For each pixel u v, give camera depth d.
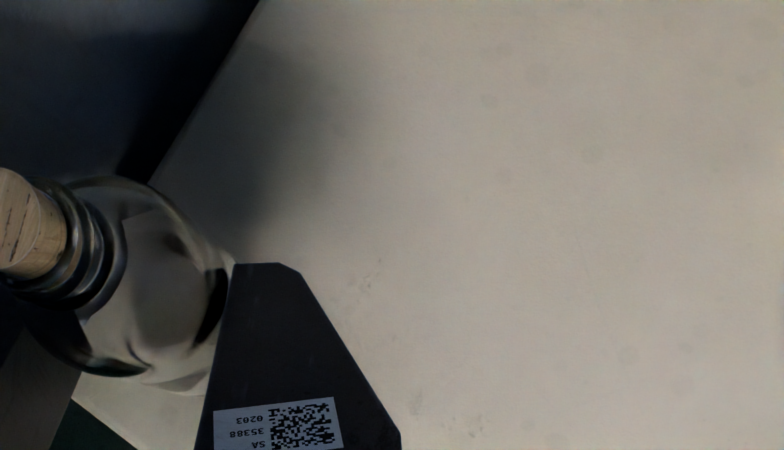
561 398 0.193
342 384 0.132
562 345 0.193
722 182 0.186
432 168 0.201
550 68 0.195
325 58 0.207
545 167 0.194
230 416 0.128
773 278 0.183
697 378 0.186
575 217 0.193
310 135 0.208
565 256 0.193
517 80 0.196
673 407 0.187
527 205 0.195
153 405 0.218
